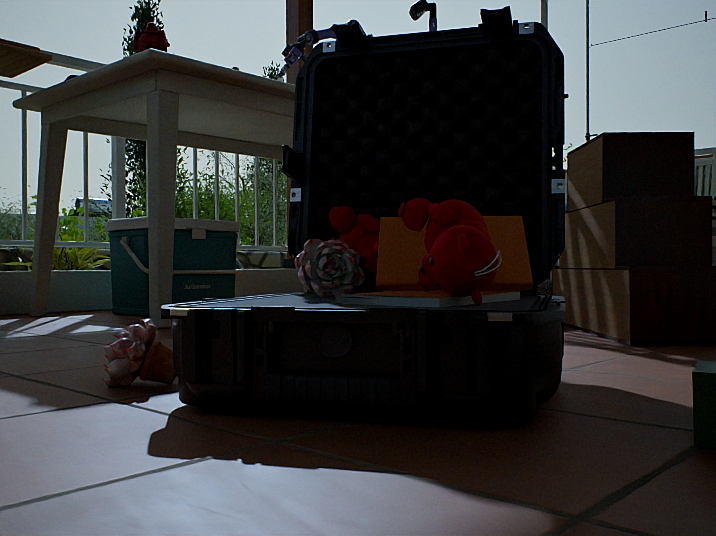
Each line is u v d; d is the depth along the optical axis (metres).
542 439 0.662
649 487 0.518
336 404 0.742
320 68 1.260
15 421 0.749
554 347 0.723
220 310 0.757
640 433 0.684
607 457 0.599
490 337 0.684
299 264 1.050
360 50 1.235
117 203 2.784
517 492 0.508
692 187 1.571
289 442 0.655
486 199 1.147
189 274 2.396
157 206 1.858
